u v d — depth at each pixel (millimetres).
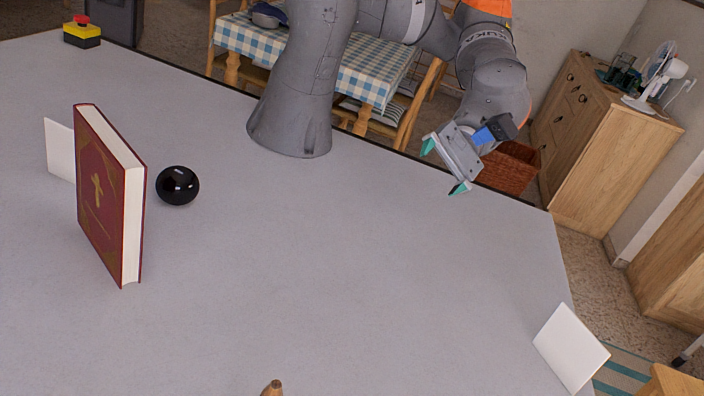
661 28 3542
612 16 4143
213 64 2512
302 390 678
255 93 3426
